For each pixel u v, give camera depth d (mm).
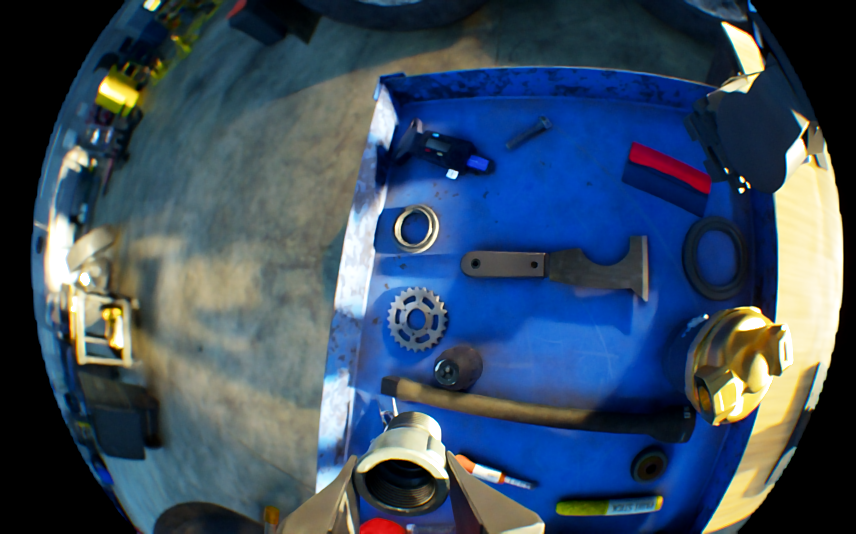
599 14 1183
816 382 167
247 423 1531
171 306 2012
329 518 97
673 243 289
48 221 4480
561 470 290
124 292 2608
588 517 265
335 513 102
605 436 282
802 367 207
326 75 1726
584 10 1214
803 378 200
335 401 362
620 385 287
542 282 335
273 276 1587
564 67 303
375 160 394
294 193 1625
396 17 1272
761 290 223
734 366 143
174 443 1867
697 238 273
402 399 348
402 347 378
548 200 345
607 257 314
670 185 293
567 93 347
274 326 1535
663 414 242
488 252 343
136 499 2679
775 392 229
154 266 2249
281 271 1570
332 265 1454
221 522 1026
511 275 331
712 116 183
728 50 329
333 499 112
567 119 350
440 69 1432
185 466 1785
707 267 270
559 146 349
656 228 298
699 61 974
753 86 84
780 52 57
